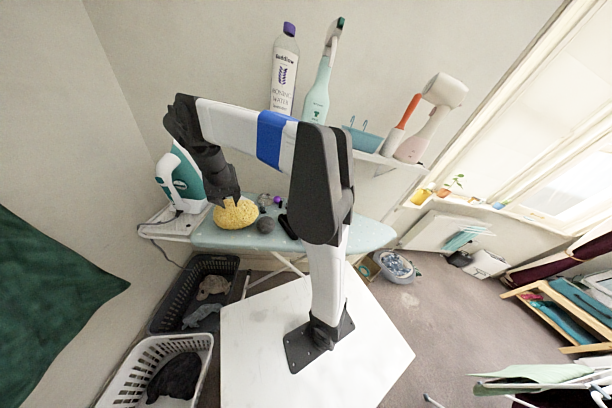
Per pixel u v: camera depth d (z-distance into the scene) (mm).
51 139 340
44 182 338
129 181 528
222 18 394
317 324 270
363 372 318
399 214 1443
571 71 895
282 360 301
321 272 209
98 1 359
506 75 539
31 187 321
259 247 485
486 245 1884
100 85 413
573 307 1329
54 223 362
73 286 361
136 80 454
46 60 318
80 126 384
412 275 1518
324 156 108
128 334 610
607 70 912
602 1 691
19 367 288
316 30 424
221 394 250
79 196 401
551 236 1573
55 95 337
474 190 1473
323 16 409
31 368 305
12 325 271
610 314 1189
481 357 1142
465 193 1488
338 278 205
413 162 565
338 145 159
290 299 400
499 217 1697
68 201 381
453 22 440
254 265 1193
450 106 465
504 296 1722
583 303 1295
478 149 1177
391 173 769
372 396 293
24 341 290
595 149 1208
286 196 799
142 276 639
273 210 653
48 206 349
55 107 339
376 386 306
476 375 711
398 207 952
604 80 946
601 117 1124
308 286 442
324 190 121
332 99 535
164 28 395
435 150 708
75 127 375
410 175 789
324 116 475
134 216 565
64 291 352
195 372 715
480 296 1668
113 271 516
